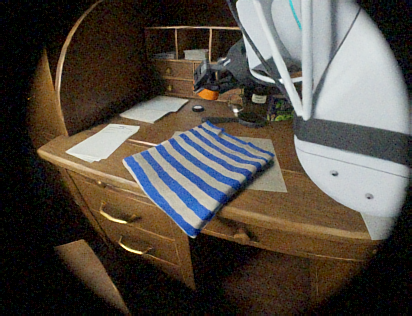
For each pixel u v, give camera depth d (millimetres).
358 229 212
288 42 182
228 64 274
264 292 712
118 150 351
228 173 287
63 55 330
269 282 750
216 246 905
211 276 772
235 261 838
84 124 422
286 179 298
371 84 63
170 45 729
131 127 432
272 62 190
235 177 272
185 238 365
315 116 90
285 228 232
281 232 276
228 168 299
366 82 64
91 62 404
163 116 494
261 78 175
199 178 276
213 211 236
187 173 287
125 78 536
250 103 633
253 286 736
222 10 572
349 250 260
